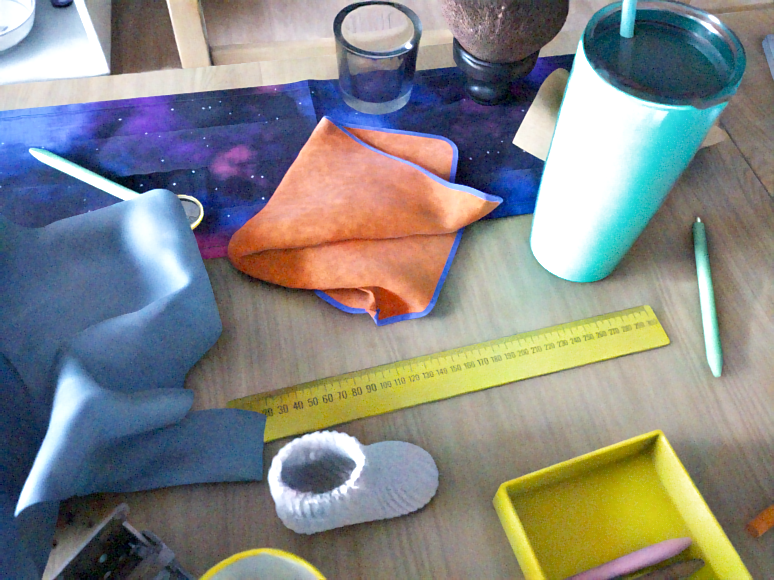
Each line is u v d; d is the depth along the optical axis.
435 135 0.600
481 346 0.485
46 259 0.508
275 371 0.472
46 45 1.674
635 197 0.429
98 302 0.480
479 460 0.442
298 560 0.317
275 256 0.507
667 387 0.476
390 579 0.401
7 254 0.490
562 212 0.466
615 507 0.426
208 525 0.414
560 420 0.460
